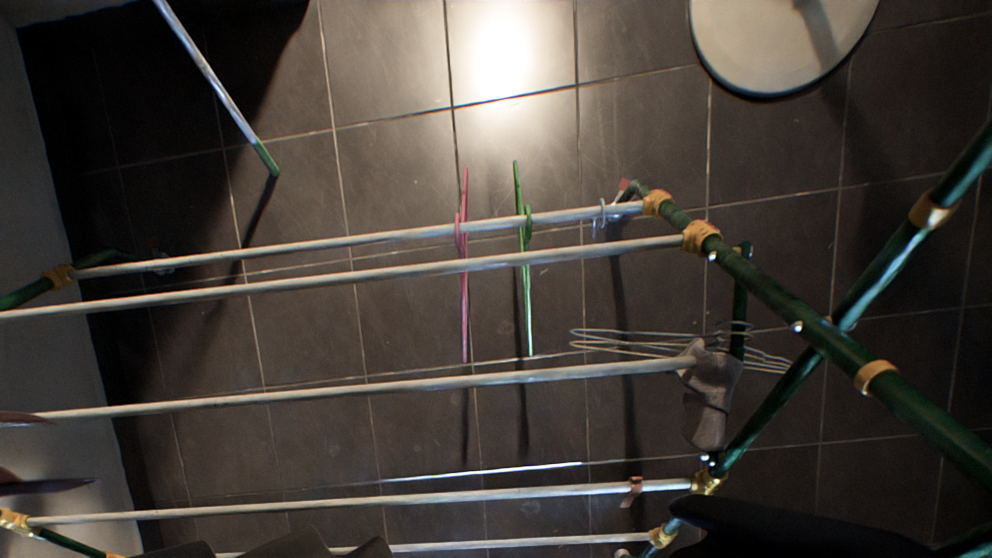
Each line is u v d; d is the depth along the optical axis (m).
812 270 1.216
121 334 1.421
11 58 1.173
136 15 1.178
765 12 1.074
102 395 1.365
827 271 1.213
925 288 1.202
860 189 1.168
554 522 1.427
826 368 1.264
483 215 1.258
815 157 1.161
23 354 1.151
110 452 1.388
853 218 1.182
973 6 1.070
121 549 1.403
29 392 1.160
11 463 1.105
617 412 1.339
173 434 1.477
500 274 1.287
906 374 1.249
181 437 1.477
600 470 1.379
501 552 1.464
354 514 1.481
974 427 1.262
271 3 1.180
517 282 1.287
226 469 1.487
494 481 1.416
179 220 1.333
